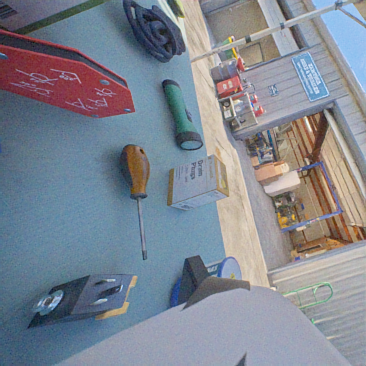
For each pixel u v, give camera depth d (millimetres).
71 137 170
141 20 297
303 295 2832
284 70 4098
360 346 2559
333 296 2772
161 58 355
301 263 2932
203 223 356
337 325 2664
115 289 133
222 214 1969
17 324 108
